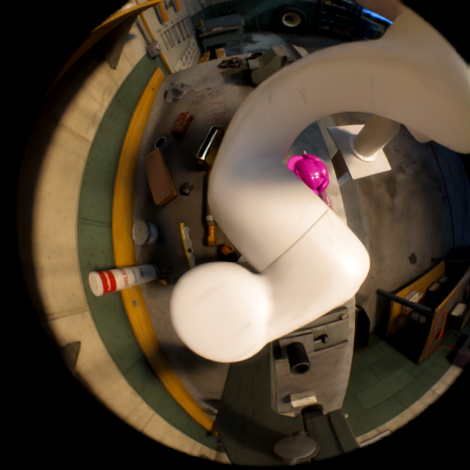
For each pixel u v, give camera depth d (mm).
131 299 319
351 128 503
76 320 93
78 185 194
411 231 1274
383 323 1126
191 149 449
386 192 1343
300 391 314
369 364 684
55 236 106
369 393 371
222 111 472
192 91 500
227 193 99
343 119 1479
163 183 385
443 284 768
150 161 398
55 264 90
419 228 1276
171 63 562
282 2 1036
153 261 397
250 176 97
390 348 737
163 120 477
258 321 76
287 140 108
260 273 98
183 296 79
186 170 438
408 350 540
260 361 244
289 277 84
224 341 70
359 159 480
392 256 1243
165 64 516
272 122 81
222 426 59
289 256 86
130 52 211
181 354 346
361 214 1313
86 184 225
